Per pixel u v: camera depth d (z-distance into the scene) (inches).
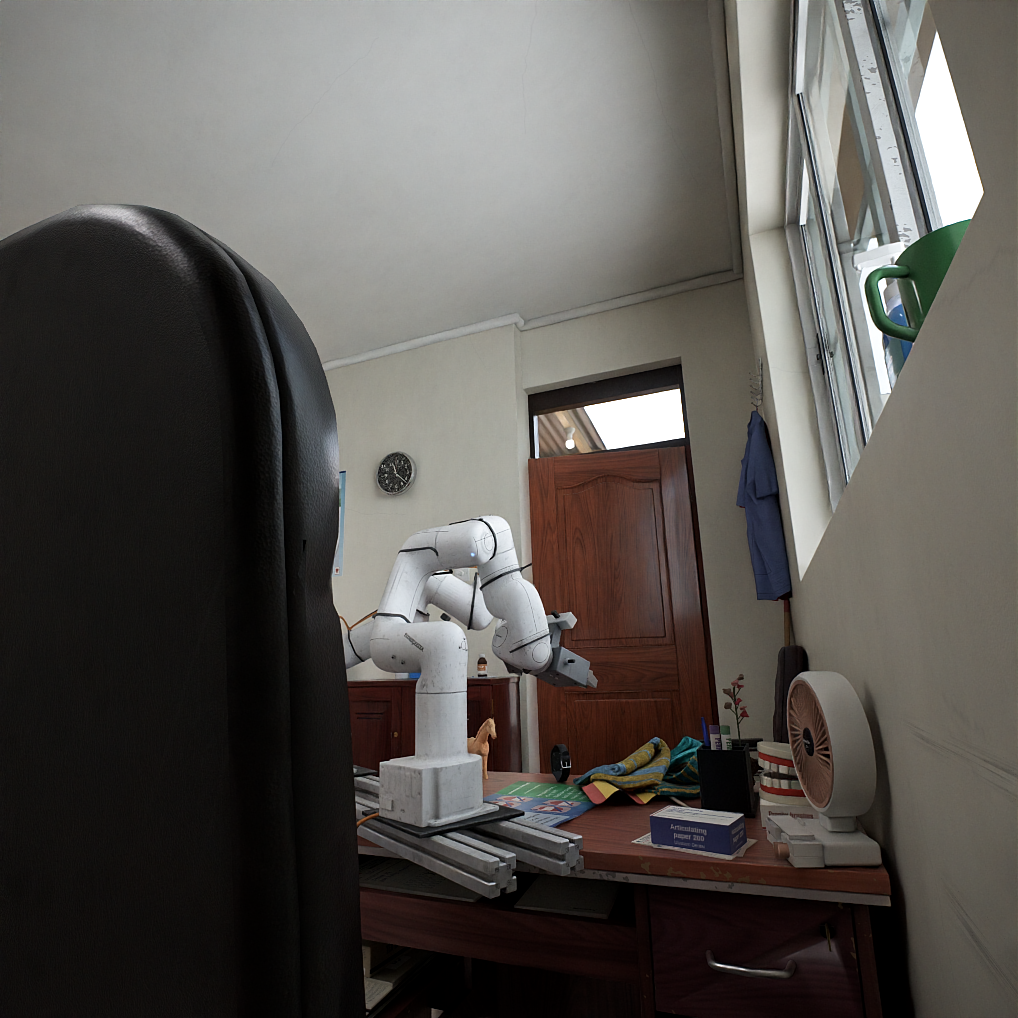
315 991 6.57
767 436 101.37
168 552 7.04
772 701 102.55
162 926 6.58
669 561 116.25
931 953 23.40
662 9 70.60
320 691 7.29
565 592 118.79
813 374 77.04
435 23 71.53
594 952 33.36
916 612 20.00
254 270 8.24
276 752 6.55
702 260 116.92
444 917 37.01
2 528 8.34
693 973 30.78
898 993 32.76
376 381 145.95
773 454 96.84
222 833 6.37
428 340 140.32
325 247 110.10
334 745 7.51
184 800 6.61
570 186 97.59
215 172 92.27
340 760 7.64
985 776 15.01
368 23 71.24
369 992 39.47
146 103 80.26
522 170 94.08
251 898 6.22
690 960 30.96
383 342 143.47
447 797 33.26
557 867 29.62
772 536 94.41
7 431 8.50
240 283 7.50
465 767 34.54
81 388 7.94
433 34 72.82
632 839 35.12
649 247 112.81
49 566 7.86
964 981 18.94
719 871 30.64
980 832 15.87
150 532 7.18
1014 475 11.39
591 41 74.24
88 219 8.25
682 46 75.10
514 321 133.10
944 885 20.29
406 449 138.27
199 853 6.46
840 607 39.04
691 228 108.00
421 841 31.69
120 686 7.15
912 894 26.01
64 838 7.31
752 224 83.49
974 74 10.69
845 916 28.84
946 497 15.53
